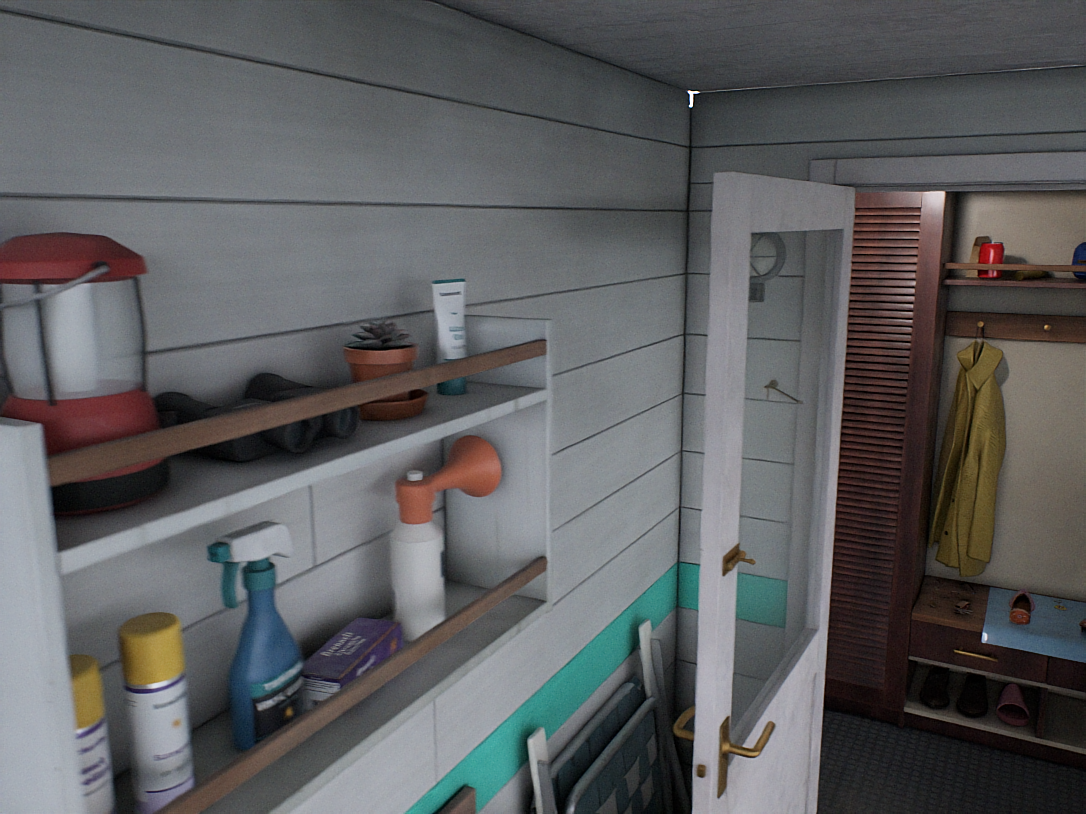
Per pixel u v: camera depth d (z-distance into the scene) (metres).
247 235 0.950
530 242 1.473
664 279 2.011
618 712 1.939
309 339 1.046
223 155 0.913
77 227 0.783
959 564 3.337
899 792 2.938
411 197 1.188
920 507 3.138
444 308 1.137
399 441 0.927
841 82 1.904
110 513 0.690
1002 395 3.290
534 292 1.500
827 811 2.844
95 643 0.836
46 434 0.668
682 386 2.180
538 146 1.468
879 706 3.310
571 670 1.768
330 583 1.117
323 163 1.039
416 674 1.056
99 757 0.731
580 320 1.661
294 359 1.027
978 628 3.087
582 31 1.385
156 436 0.668
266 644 0.895
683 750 2.360
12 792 0.658
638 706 2.022
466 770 1.449
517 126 1.405
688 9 1.241
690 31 1.386
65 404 0.672
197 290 0.900
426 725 1.335
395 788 1.280
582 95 1.586
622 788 1.840
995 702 3.315
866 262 3.077
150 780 0.793
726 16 1.284
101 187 0.799
